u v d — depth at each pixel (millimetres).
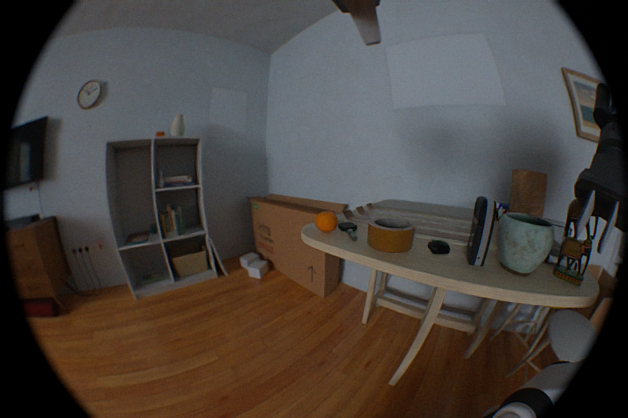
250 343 707
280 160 1747
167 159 1144
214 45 1188
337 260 1205
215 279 1278
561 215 271
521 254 136
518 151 457
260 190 1938
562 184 260
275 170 1828
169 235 1024
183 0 502
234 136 1619
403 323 824
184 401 250
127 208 901
